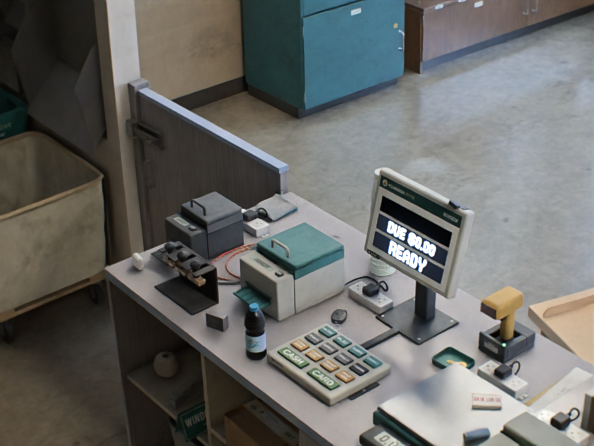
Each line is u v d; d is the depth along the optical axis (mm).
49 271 4832
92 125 4751
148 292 3557
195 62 6725
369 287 3461
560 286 5173
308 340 3279
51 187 5294
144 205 4871
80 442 4322
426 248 3202
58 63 5152
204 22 6655
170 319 3432
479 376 3163
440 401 2980
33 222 4672
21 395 4566
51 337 4906
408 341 3319
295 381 3172
